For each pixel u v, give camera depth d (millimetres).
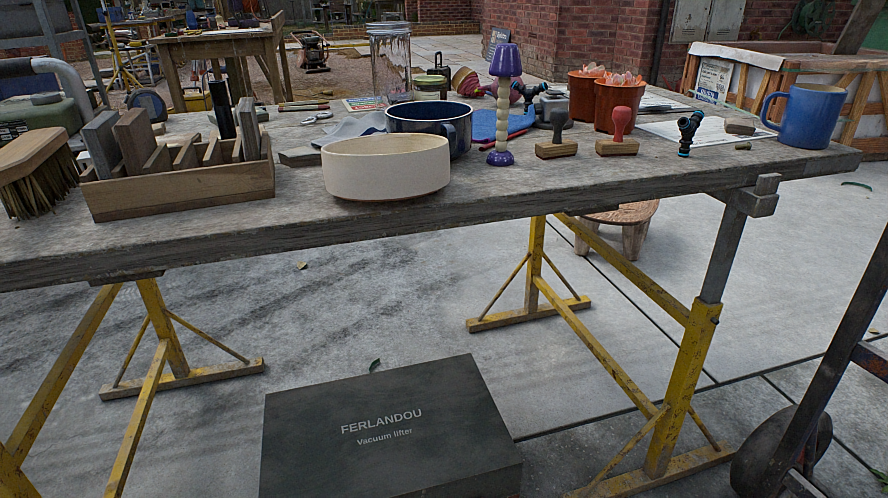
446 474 883
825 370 699
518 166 687
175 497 1051
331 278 1867
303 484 867
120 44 5739
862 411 1220
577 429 1207
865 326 649
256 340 1540
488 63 6665
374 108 1024
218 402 1306
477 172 667
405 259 1987
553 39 5086
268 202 587
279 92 2455
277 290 1798
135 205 548
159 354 1211
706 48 3208
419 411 1019
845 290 1721
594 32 4844
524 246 2065
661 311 1639
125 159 536
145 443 1182
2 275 473
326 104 1086
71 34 2215
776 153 728
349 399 1052
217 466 1125
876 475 1058
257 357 1423
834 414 1217
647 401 1048
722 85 3150
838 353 676
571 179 638
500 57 617
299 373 1405
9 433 1202
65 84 2138
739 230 741
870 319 644
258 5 3133
